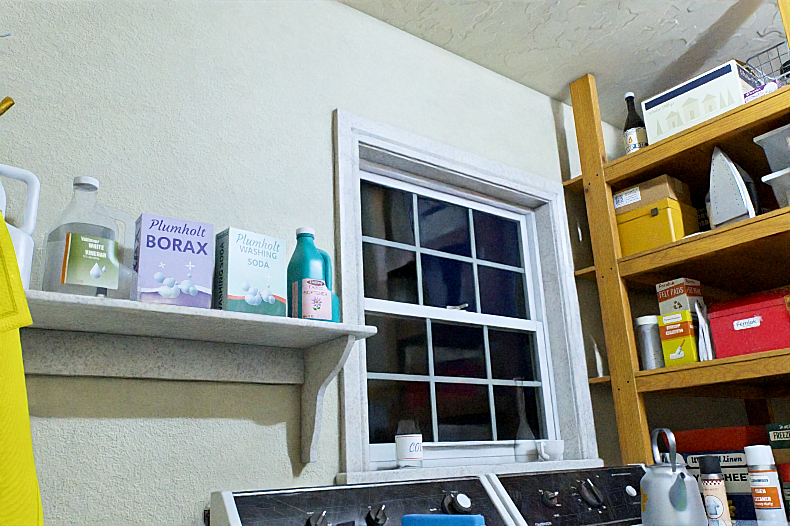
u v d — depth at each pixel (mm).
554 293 2351
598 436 2255
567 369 2261
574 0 2070
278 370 1551
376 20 2106
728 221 2045
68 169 1392
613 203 2332
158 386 1391
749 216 1980
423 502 1455
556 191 2445
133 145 1495
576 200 2545
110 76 1504
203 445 1418
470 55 2322
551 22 2169
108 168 1446
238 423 1479
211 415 1445
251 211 1641
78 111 1437
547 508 1648
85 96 1456
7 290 479
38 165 1357
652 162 2198
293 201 1727
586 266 2472
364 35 2054
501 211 2407
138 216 1460
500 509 1549
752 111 1960
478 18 2131
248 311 1397
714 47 2349
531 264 2430
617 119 2817
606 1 2082
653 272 2382
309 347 1590
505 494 1603
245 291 1403
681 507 1521
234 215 1608
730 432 2081
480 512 1518
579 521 1669
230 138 1658
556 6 2093
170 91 1588
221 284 1398
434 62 2231
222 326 1329
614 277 2246
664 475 1568
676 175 2430
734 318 2002
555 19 2155
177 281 1343
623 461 2122
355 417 1650
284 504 1270
